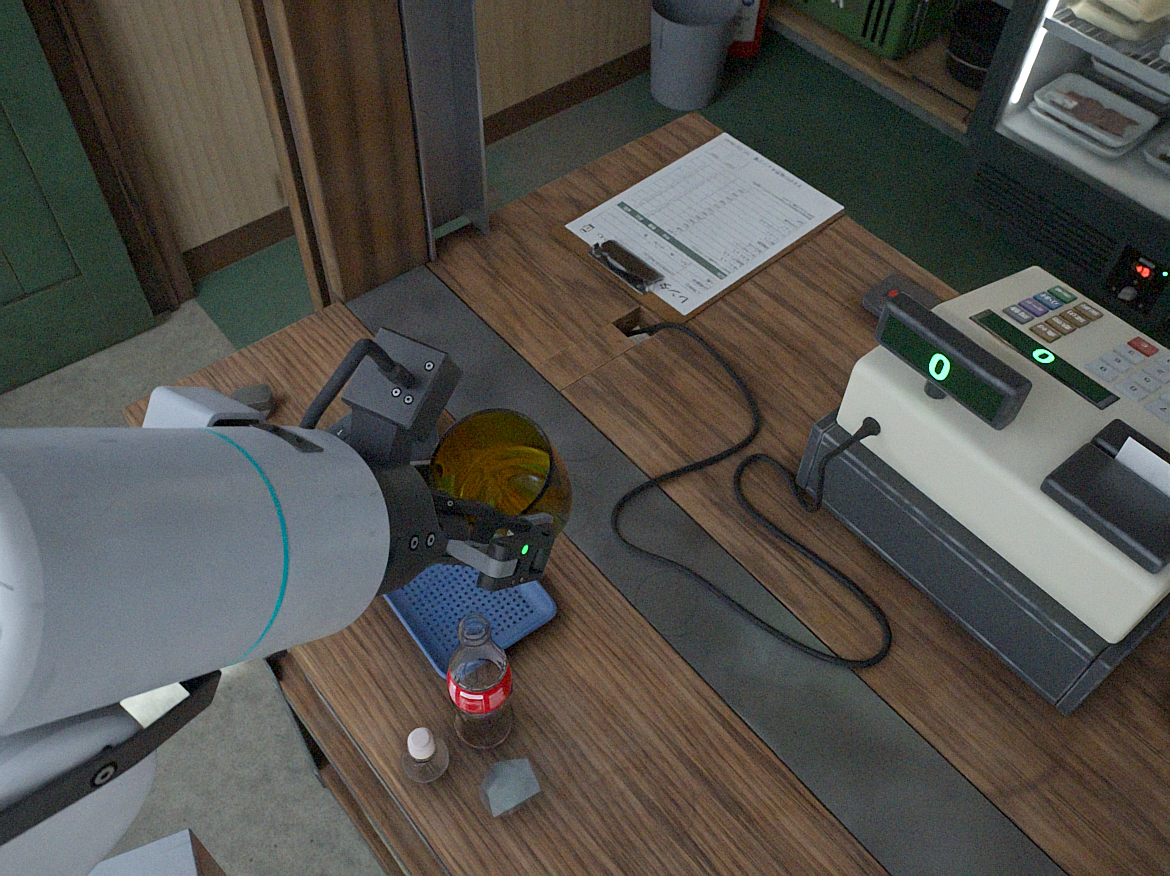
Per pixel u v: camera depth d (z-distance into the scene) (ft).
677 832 2.866
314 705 4.799
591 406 3.798
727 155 4.710
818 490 3.237
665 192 4.539
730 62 10.387
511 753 2.989
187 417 1.501
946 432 3.001
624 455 3.679
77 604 1.046
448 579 3.317
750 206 4.497
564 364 3.920
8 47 6.073
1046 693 3.113
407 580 1.728
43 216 6.890
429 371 1.657
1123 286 8.127
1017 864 2.842
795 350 3.998
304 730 5.543
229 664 1.364
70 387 7.625
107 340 7.779
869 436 3.263
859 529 3.434
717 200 4.515
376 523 1.514
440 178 4.198
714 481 3.607
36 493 1.043
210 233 8.155
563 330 4.028
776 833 2.873
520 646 3.195
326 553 1.406
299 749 6.019
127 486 1.143
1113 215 7.779
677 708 3.086
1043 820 2.924
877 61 9.823
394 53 3.498
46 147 6.577
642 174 4.626
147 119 7.236
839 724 3.071
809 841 2.862
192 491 1.220
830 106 10.038
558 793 2.922
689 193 4.539
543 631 3.228
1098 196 7.797
